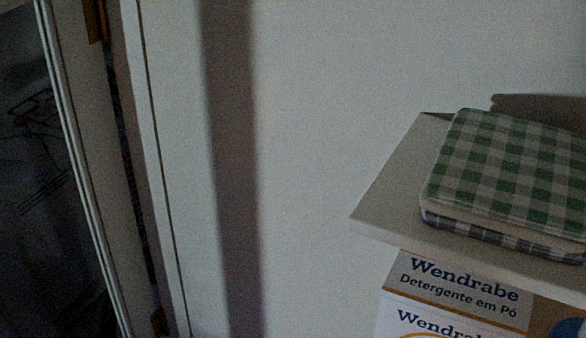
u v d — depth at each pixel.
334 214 0.890
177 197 1.060
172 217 1.103
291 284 1.038
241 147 0.907
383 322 0.750
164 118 0.957
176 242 1.144
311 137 0.827
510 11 0.592
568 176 0.529
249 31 0.776
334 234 0.914
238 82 0.836
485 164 0.545
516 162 0.549
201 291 1.201
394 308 0.725
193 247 1.124
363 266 0.922
